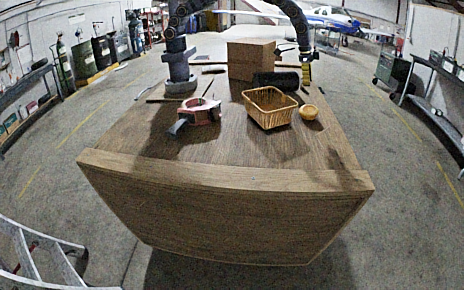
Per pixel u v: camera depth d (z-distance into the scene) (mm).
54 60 2445
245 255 688
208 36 7831
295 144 559
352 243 897
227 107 746
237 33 8515
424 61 1665
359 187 391
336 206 424
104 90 2968
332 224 482
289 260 706
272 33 8772
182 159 506
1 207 644
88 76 3446
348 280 707
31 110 2012
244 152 532
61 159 1425
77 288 358
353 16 12701
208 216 499
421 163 1376
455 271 397
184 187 428
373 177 1318
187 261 857
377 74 3034
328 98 2521
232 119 673
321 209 434
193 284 747
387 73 2688
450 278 383
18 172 1118
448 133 1388
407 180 1234
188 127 633
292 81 802
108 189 508
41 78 2373
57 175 1238
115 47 4239
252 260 729
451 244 599
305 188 403
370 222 993
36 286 168
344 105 2360
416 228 850
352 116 2123
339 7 12110
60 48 2405
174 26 693
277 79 787
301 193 398
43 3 1748
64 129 1901
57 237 757
